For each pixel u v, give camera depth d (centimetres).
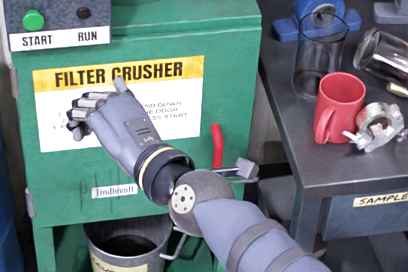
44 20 151.3
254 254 94.1
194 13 165.5
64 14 151.2
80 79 166.3
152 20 163.6
